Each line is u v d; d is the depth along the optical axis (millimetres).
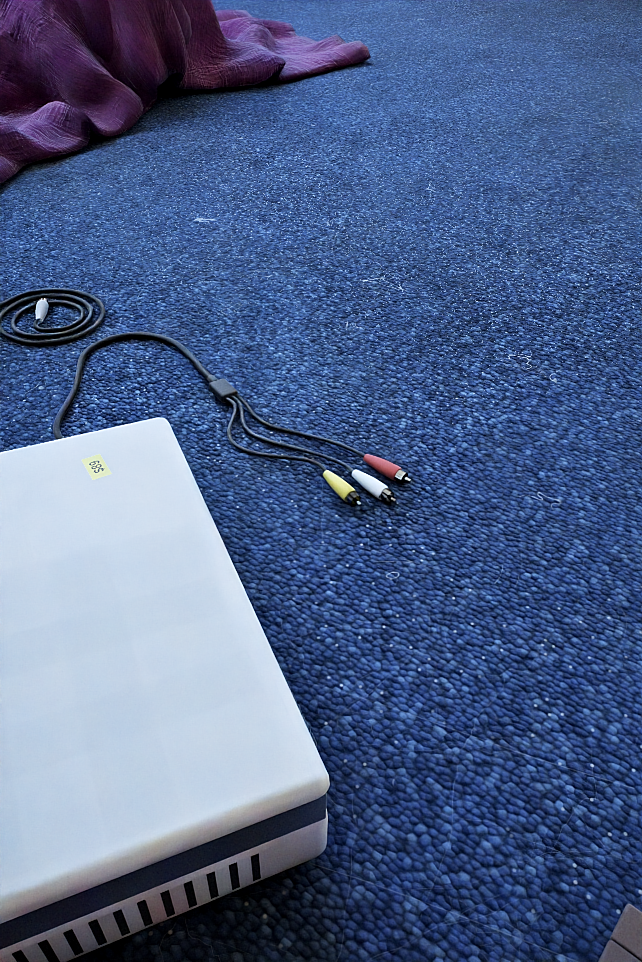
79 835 341
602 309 870
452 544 593
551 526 610
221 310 852
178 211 1048
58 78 1278
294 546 589
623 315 861
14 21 1273
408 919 395
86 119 1210
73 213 1037
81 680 400
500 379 762
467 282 912
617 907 401
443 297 883
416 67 1623
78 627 425
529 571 574
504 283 912
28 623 426
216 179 1137
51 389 735
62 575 453
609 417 719
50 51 1259
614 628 536
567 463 668
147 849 338
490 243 992
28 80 1300
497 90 1508
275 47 1652
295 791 359
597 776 455
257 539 593
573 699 493
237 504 622
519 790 448
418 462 665
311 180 1141
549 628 535
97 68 1264
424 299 879
